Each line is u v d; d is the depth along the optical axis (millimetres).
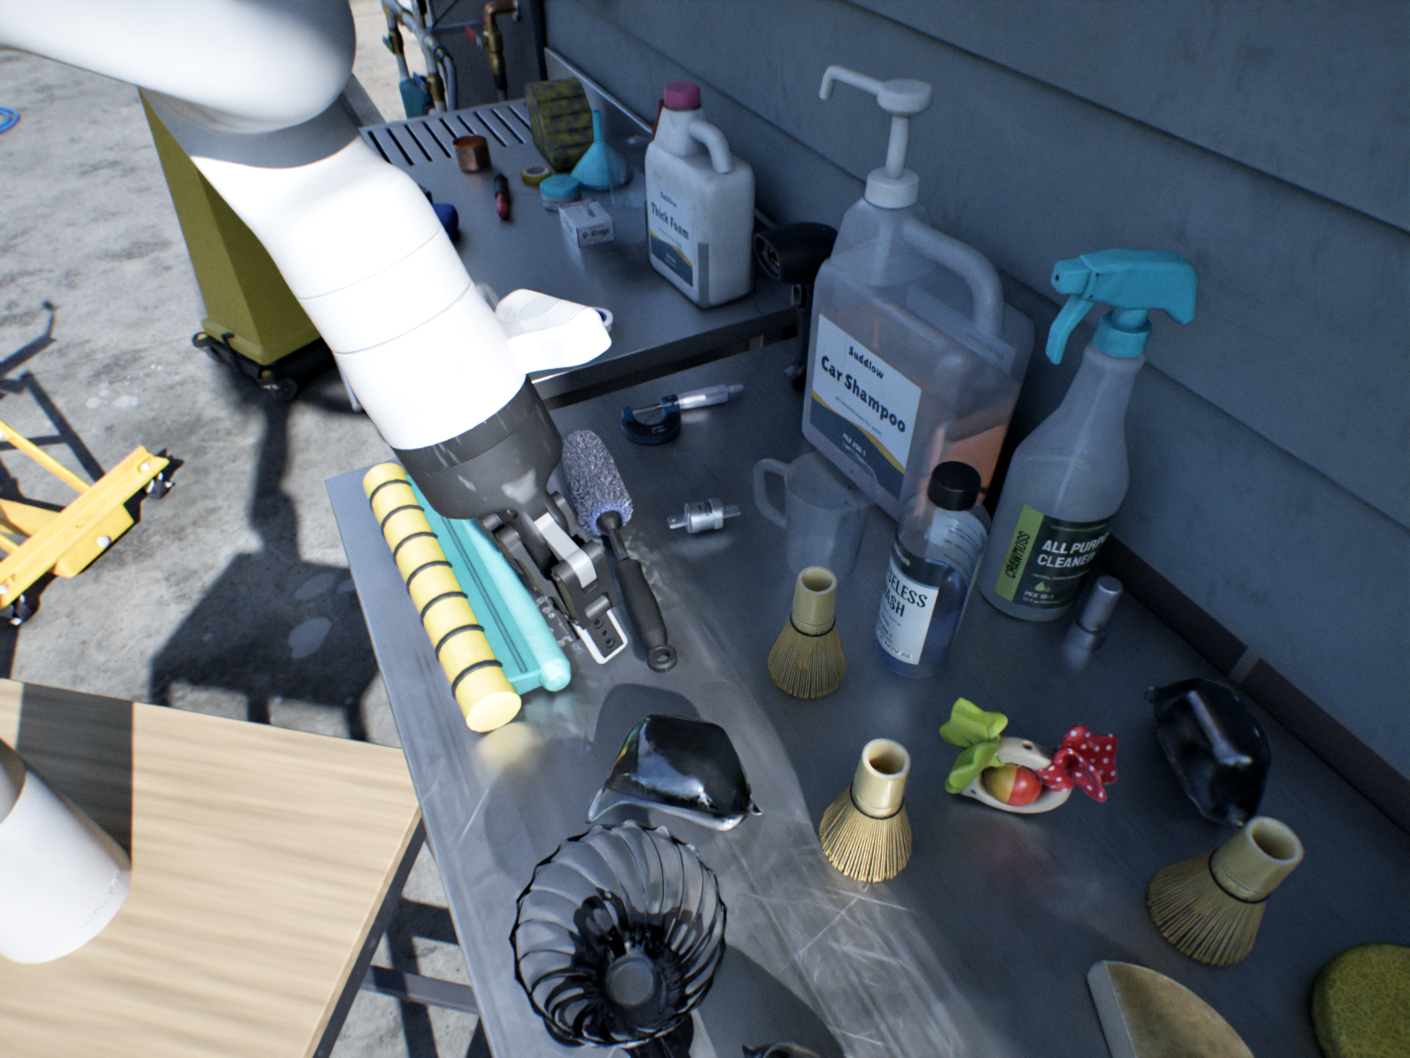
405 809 679
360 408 1110
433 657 698
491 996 518
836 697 665
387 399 374
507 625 686
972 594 737
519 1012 511
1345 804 596
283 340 2348
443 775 623
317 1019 573
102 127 3934
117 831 670
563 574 407
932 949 533
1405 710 560
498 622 684
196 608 1866
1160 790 605
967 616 720
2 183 3503
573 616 451
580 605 431
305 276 344
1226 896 496
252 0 279
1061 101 650
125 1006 581
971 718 571
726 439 892
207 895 633
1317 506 574
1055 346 559
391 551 756
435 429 382
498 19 1769
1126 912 546
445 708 663
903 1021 504
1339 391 531
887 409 737
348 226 334
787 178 1028
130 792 693
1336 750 612
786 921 546
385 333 357
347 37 305
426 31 1827
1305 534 586
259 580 1922
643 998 516
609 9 1312
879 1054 493
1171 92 562
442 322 365
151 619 1846
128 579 1931
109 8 266
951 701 661
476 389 381
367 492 801
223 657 1771
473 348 376
